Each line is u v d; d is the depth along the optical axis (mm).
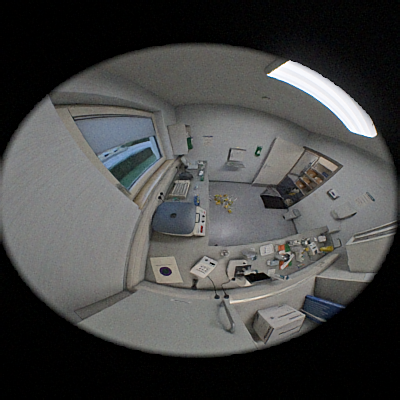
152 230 847
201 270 502
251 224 1684
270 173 1894
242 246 699
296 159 1215
